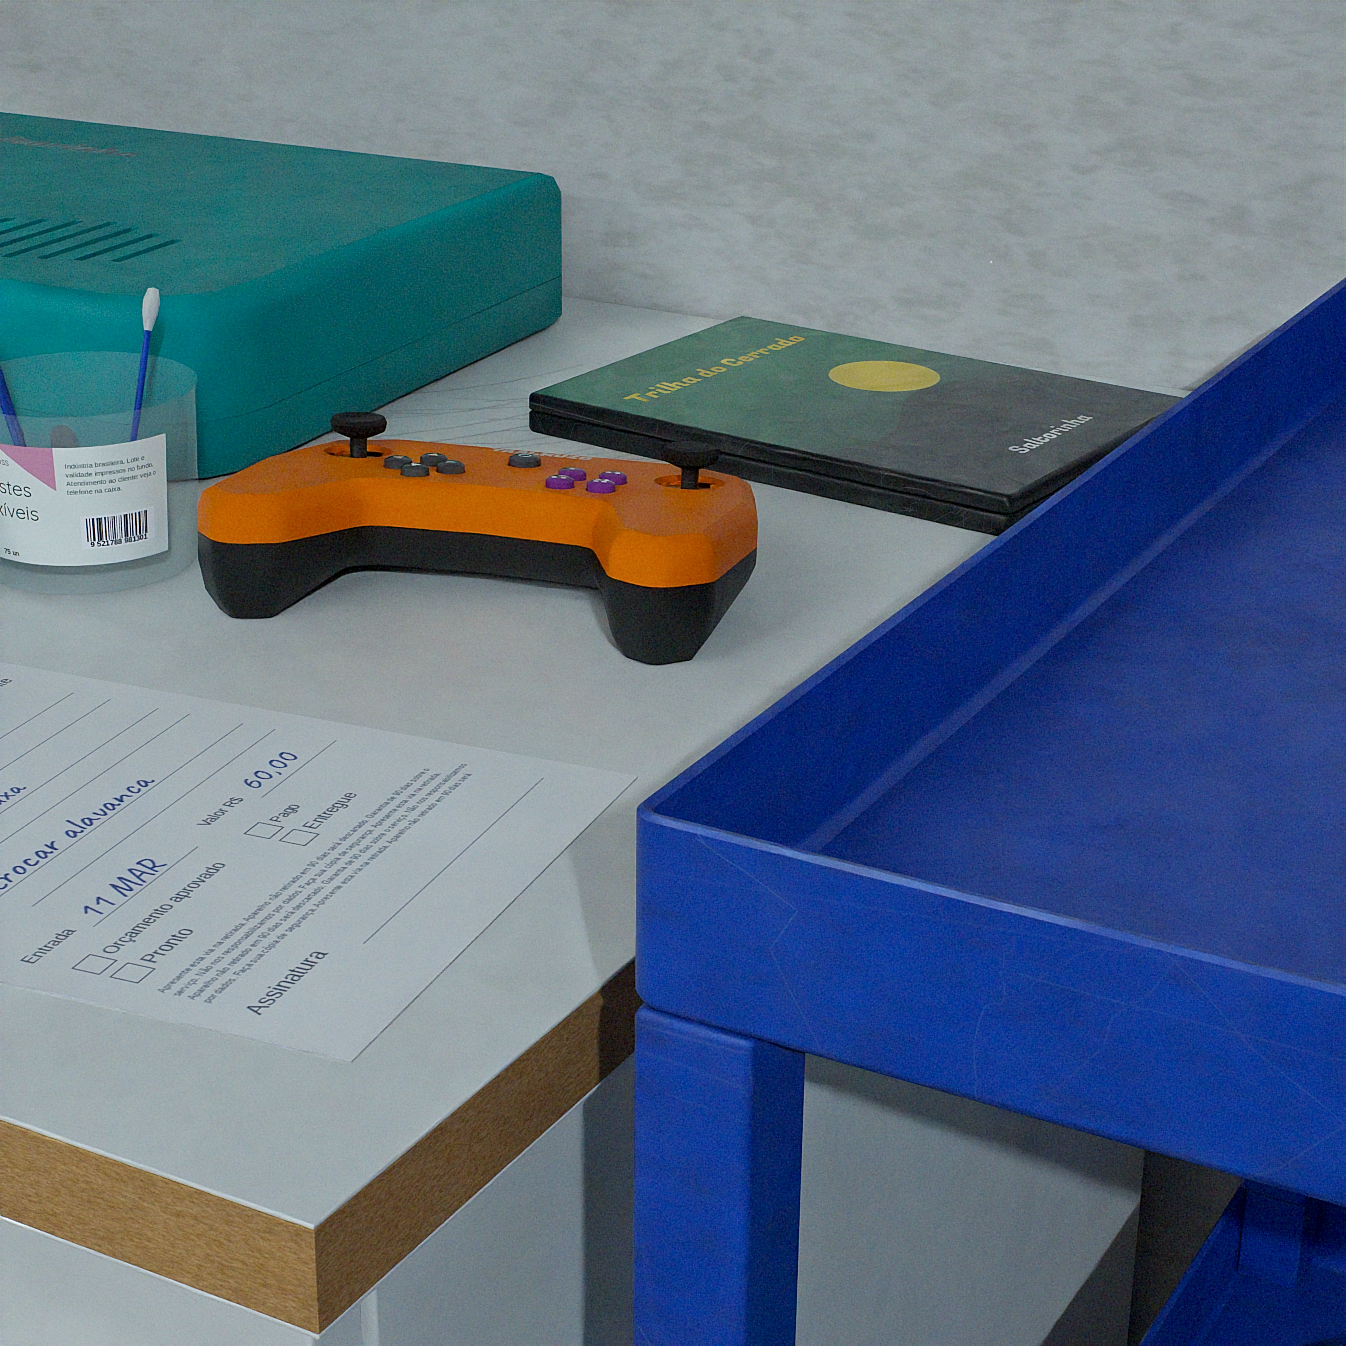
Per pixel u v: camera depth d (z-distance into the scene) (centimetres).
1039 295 99.2
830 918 45.5
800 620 75.1
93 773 64.8
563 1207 60.4
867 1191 78.1
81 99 118.6
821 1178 74.5
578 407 89.9
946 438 86.7
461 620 74.8
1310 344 81.4
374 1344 54.1
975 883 52.4
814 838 53.9
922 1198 82.7
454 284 96.0
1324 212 92.9
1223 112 93.5
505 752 66.2
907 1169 80.9
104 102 118.0
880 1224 79.7
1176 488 71.9
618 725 68.0
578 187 107.5
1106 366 98.8
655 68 103.9
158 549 76.8
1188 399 71.5
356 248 90.6
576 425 90.2
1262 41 92.0
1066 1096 44.3
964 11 96.9
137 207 95.6
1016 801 56.0
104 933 57.1
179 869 60.0
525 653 72.5
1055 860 53.4
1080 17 94.8
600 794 64.0
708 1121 48.5
